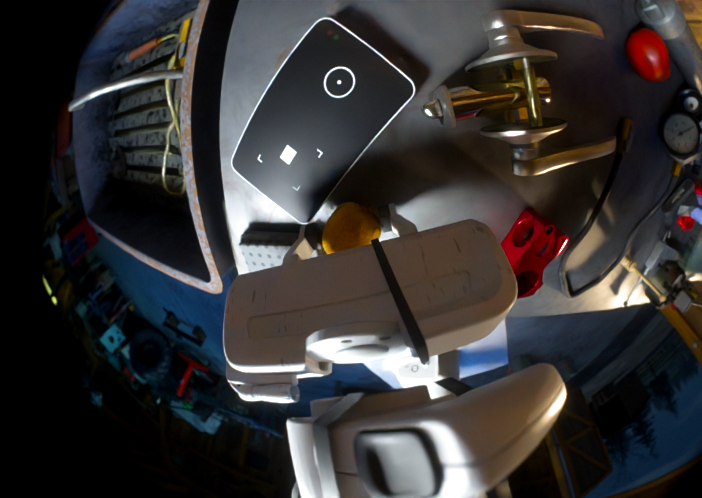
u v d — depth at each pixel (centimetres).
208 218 21.3
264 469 225.1
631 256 26.9
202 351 208.1
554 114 16.5
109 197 23.4
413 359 57.8
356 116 14.4
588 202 21.1
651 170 19.3
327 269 13.0
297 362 9.0
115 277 129.6
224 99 13.7
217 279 23.5
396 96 13.9
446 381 9.5
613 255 26.0
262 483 181.7
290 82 12.6
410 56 14.1
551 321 184.0
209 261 22.0
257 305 11.3
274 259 19.3
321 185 16.6
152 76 9.3
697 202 15.5
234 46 11.4
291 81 12.6
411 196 19.7
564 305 30.2
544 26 9.6
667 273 28.3
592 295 30.2
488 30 10.5
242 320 10.6
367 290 11.9
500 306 9.7
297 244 15.9
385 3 11.7
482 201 20.4
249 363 8.7
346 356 10.3
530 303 28.6
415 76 14.9
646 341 371.2
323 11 11.5
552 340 206.5
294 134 14.5
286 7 10.7
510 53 9.2
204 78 14.0
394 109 14.4
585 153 14.1
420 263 12.9
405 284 12.0
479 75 15.0
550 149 15.2
